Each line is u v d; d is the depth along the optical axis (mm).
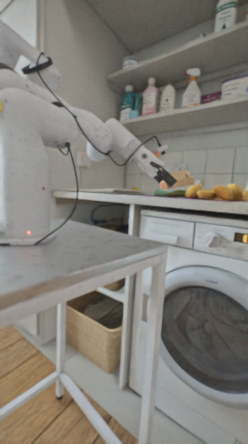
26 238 397
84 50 1099
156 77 1214
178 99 1275
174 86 1264
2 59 511
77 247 390
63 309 779
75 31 1039
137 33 1266
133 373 863
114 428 740
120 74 1204
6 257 313
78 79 1089
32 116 369
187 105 1074
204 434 696
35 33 904
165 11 1107
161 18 1151
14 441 684
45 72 564
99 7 1105
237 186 696
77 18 1041
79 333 1038
